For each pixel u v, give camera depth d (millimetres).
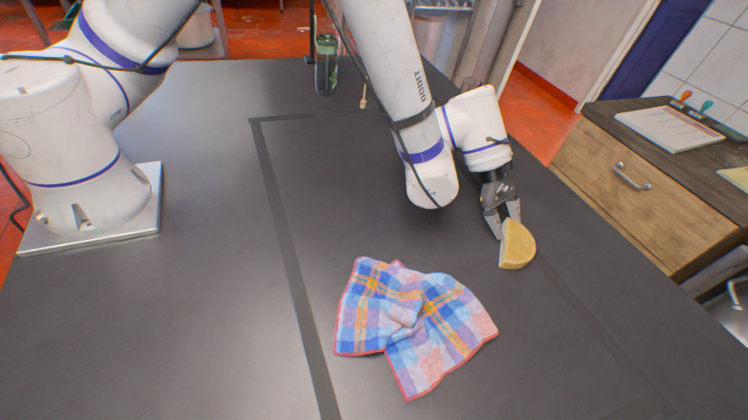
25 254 608
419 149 589
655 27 2683
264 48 3473
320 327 583
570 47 3171
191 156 862
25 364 494
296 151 926
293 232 724
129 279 606
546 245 782
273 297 613
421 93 527
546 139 2812
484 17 2201
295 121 1031
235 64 1257
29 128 499
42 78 496
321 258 685
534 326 631
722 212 875
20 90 476
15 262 604
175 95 1058
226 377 511
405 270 662
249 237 702
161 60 639
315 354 550
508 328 622
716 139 1056
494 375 559
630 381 578
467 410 517
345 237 731
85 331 535
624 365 597
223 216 734
